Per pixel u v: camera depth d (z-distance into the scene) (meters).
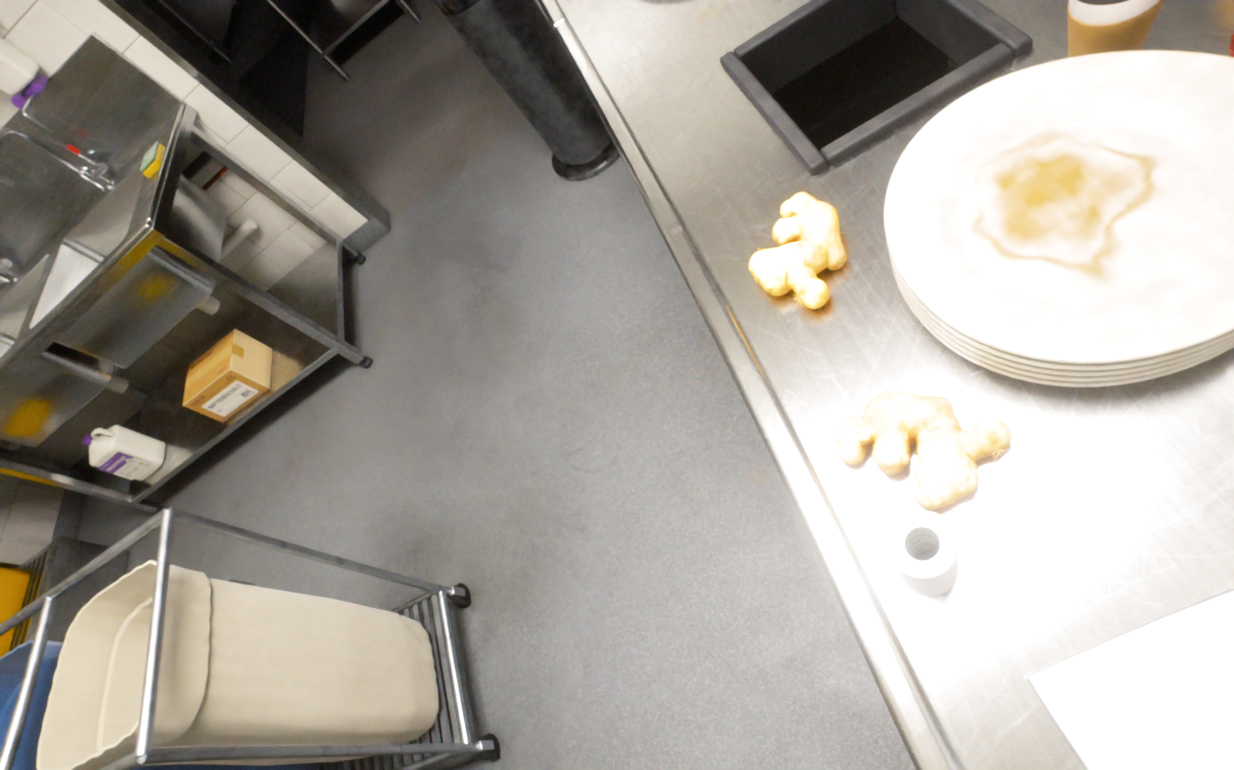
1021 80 0.504
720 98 0.757
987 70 0.587
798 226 0.590
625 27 0.918
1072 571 0.408
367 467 2.171
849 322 0.562
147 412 2.870
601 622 1.536
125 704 1.169
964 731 0.402
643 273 1.917
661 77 0.827
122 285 1.858
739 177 0.691
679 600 1.467
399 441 2.142
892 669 0.423
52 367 2.018
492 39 1.764
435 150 2.818
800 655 1.293
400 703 1.377
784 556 1.393
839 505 0.504
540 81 1.905
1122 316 0.406
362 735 1.307
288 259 2.677
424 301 2.386
